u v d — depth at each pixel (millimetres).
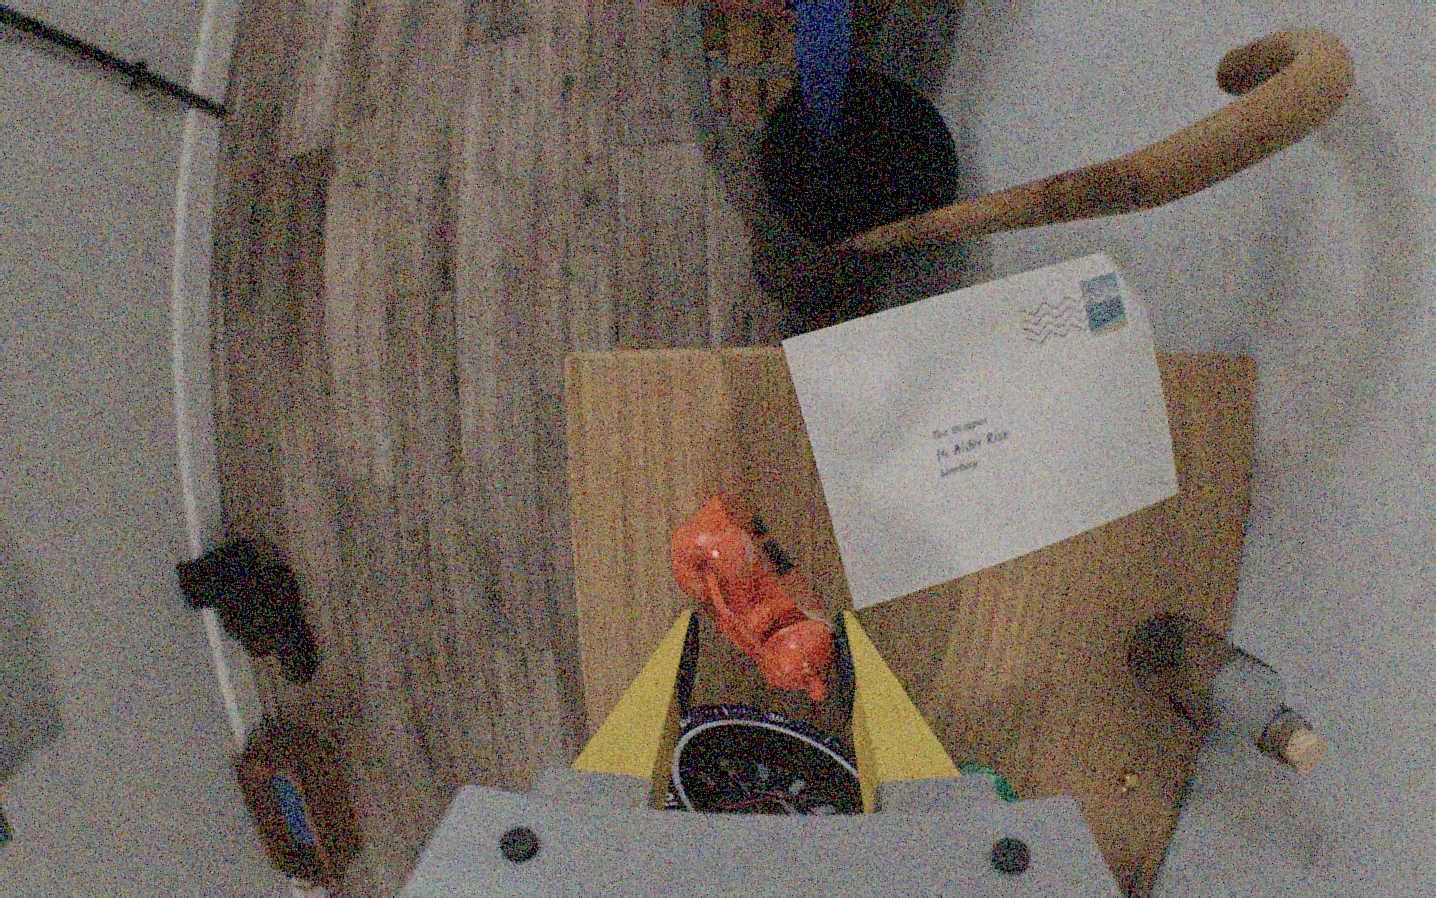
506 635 1093
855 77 527
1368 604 146
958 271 628
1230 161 147
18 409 617
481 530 1074
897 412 222
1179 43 232
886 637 233
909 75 734
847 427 224
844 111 610
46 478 672
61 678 650
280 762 1035
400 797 1155
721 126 915
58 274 683
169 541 958
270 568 1076
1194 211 249
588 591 237
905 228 413
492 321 1036
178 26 845
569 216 1011
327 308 1051
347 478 1081
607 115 989
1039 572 227
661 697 133
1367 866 116
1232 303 229
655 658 150
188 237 985
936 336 219
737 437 228
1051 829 72
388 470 1074
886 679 136
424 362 1050
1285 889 152
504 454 1057
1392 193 129
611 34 973
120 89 744
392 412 1063
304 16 993
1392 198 130
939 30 596
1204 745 231
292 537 1103
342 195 1028
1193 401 216
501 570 1080
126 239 830
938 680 234
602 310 1024
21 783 516
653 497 232
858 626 161
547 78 987
